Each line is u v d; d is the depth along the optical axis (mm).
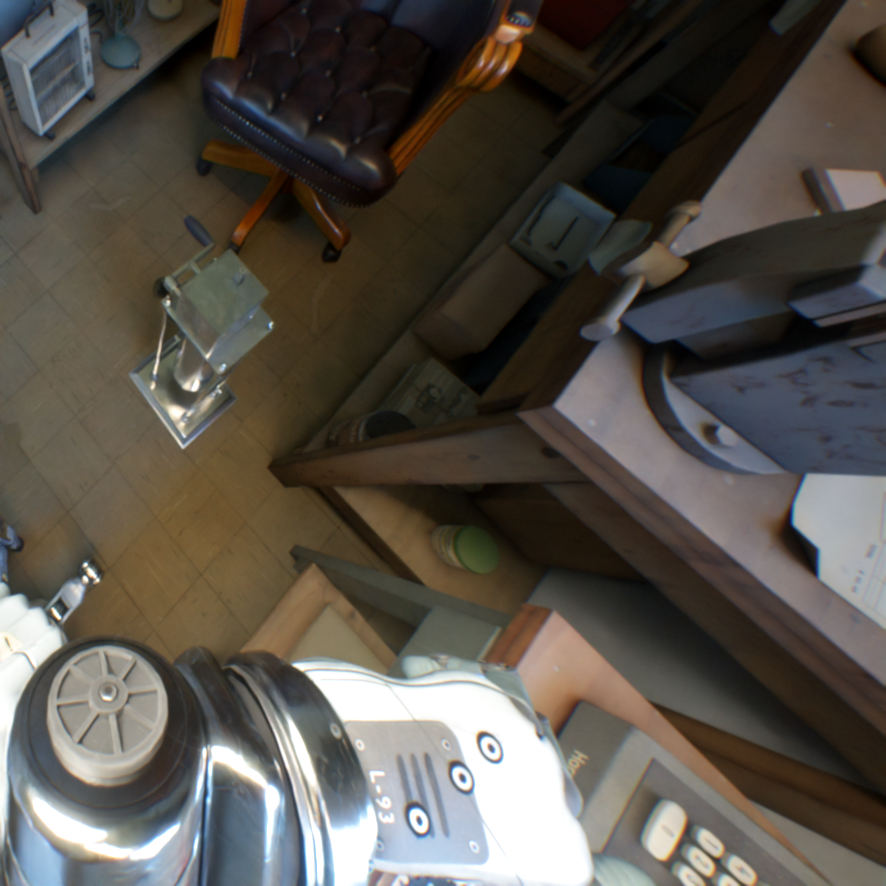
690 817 319
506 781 111
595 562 745
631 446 314
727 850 307
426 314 1041
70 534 1127
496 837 107
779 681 355
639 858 317
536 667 410
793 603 281
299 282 1318
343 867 93
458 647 476
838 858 411
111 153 1498
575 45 1351
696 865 301
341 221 1232
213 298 623
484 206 1371
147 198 1435
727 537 294
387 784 111
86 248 1387
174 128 1520
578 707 392
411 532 910
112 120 1543
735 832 310
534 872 104
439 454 524
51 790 84
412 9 919
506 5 618
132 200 1435
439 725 118
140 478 1162
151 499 1145
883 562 285
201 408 1188
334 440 925
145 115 1543
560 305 477
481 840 106
